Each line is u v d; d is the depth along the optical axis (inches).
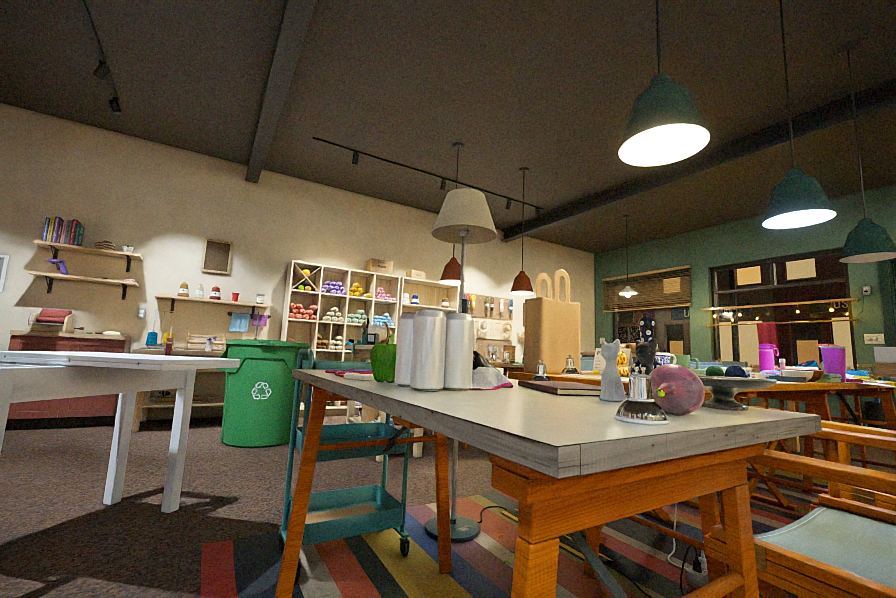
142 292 164.90
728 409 25.68
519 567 16.79
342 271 204.51
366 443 53.87
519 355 269.63
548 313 53.54
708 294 244.09
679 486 22.55
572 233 272.74
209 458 111.38
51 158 153.85
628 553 66.56
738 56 110.74
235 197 186.59
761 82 120.47
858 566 31.18
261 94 136.44
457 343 31.29
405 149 169.32
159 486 88.20
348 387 32.52
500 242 269.95
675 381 21.57
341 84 129.53
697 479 23.59
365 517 59.90
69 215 155.09
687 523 80.16
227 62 121.67
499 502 87.26
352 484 94.91
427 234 240.08
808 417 24.50
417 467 111.27
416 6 99.15
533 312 54.12
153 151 171.36
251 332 184.92
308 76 126.39
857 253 96.39
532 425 16.84
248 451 120.49
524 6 97.84
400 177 196.70
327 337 197.03
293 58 107.93
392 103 138.31
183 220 174.83
